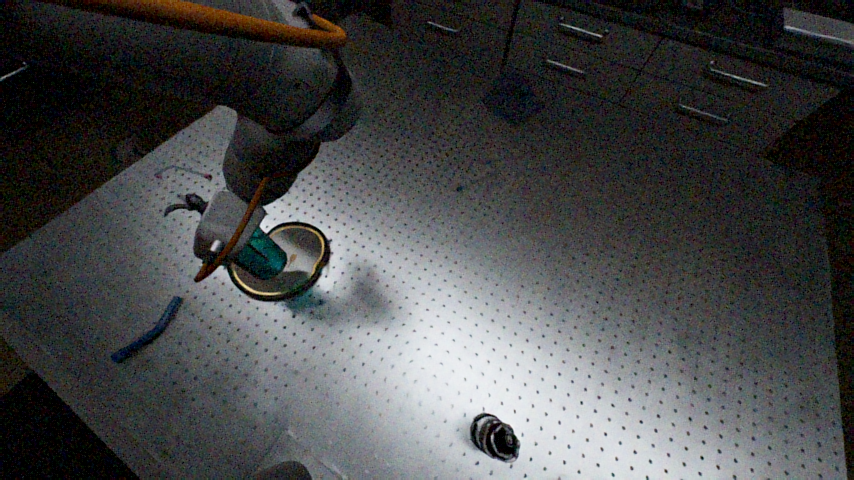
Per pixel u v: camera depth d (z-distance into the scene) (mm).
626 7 944
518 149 832
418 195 748
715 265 670
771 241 704
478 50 1324
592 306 618
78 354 553
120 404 516
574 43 1092
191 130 841
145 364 548
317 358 559
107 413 512
